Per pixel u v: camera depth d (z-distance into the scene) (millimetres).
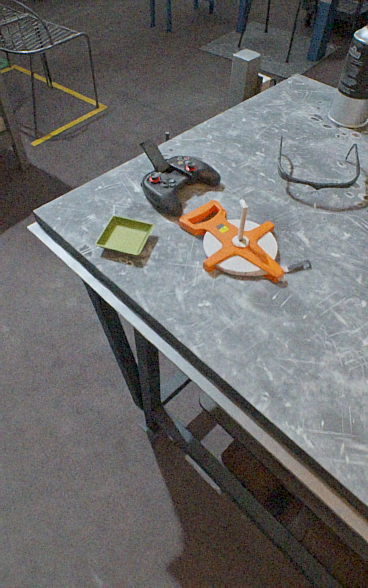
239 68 1206
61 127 2547
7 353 1538
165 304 693
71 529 1178
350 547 990
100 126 2561
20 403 1415
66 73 3022
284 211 847
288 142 1012
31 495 1233
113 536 1168
